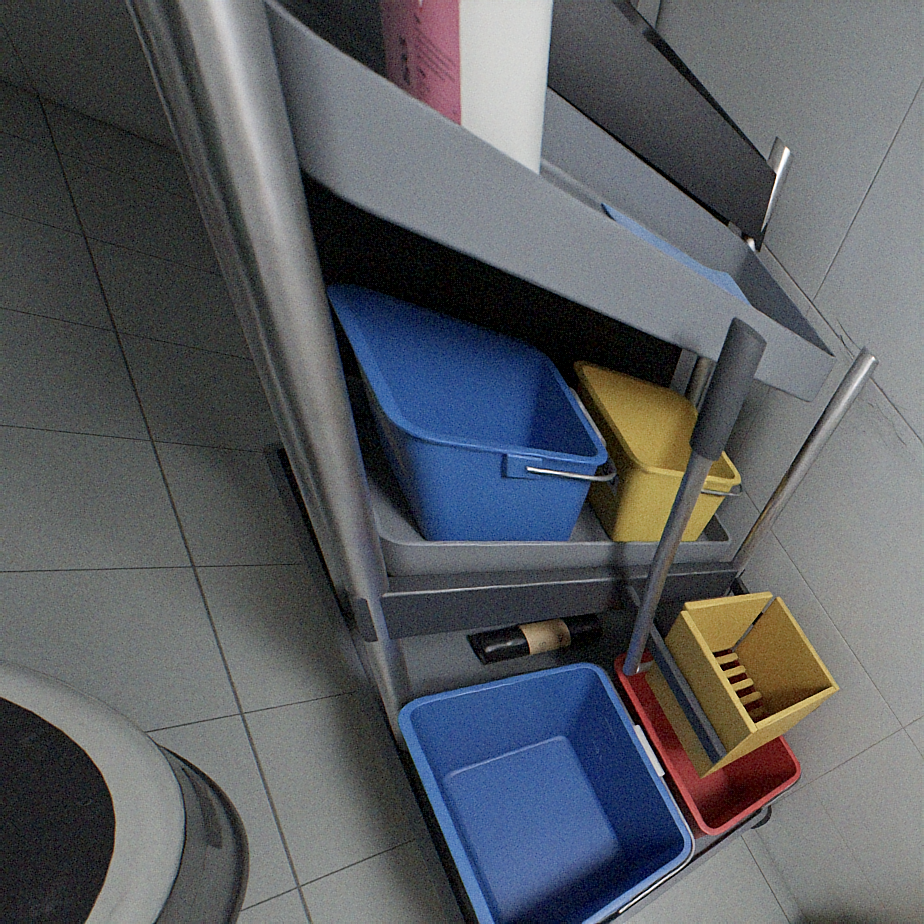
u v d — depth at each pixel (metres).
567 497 0.443
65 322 0.713
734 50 0.540
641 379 0.559
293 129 0.184
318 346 0.218
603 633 0.878
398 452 0.356
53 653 0.531
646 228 0.439
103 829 0.360
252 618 0.660
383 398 0.313
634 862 0.665
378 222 0.363
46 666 0.523
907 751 0.648
